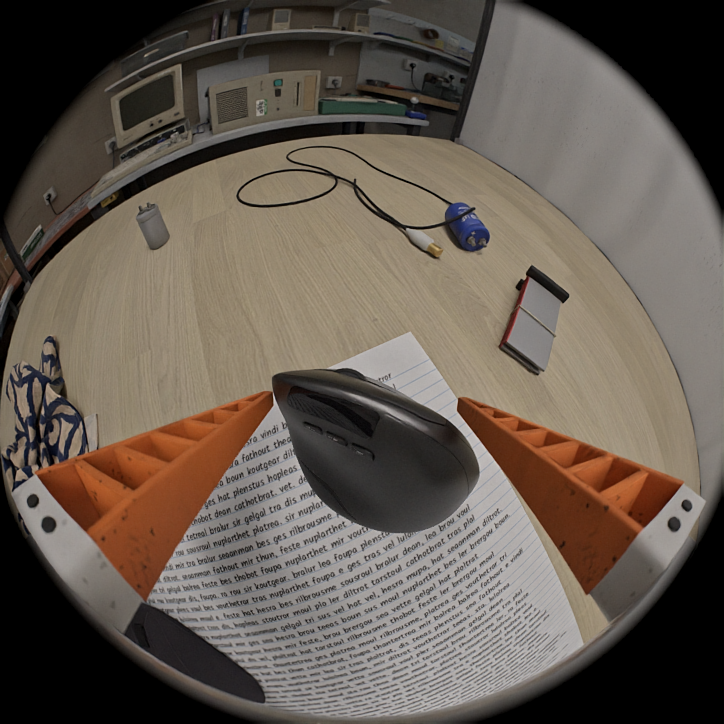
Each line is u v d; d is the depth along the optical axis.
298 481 0.133
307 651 0.073
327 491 0.119
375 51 0.698
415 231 0.235
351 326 0.187
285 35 0.396
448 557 0.116
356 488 0.110
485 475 0.143
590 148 0.251
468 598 0.100
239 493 0.124
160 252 0.212
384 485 0.097
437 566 0.113
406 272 0.221
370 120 0.671
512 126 0.389
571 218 0.407
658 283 0.252
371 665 0.069
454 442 0.089
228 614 0.079
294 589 0.099
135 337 0.161
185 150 0.455
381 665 0.069
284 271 0.207
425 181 0.336
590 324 0.231
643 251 0.262
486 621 0.087
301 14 0.325
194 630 0.062
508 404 0.170
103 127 0.317
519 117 0.353
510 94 0.317
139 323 0.168
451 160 0.430
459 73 0.928
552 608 0.082
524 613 0.086
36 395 0.081
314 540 0.117
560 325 0.219
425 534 0.123
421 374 0.174
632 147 0.145
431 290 0.214
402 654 0.075
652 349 0.246
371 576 0.108
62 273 0.190
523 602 0.092
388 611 0.096
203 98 0.588
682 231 0.134
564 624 0.066
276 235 0.231
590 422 0.168
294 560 0.109
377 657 0.074
